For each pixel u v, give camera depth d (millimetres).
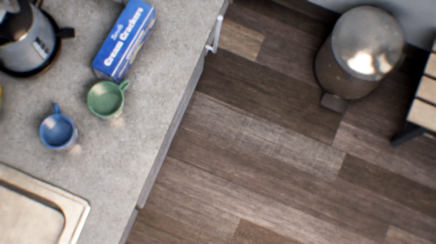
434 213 2728
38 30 1676
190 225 2684
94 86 1739
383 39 2425
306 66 2800
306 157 2743
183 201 2698
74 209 1775
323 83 2729
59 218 1940
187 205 2696
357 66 2419
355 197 2726
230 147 2737
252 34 2812
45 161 1794
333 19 2798
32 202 1944
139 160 1804
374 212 2720
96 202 1783
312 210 2712
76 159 1798
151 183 2566
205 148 2733
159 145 1812
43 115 1812
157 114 1824
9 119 1807
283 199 2714
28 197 1944
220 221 2691
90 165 1797
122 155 1804
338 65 2463
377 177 2742
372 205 2724
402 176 2746
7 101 1814
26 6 1629
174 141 2732
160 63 1845
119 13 1862
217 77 2779
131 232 2671
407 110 2789
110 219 1777
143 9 1738
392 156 2757
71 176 1790
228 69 2785
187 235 2678
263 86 2780
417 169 2753
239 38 2807
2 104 1812
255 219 2698
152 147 1810
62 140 1797
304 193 2721
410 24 2558
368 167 2746
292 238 2692
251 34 2811
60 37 1823
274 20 2824
